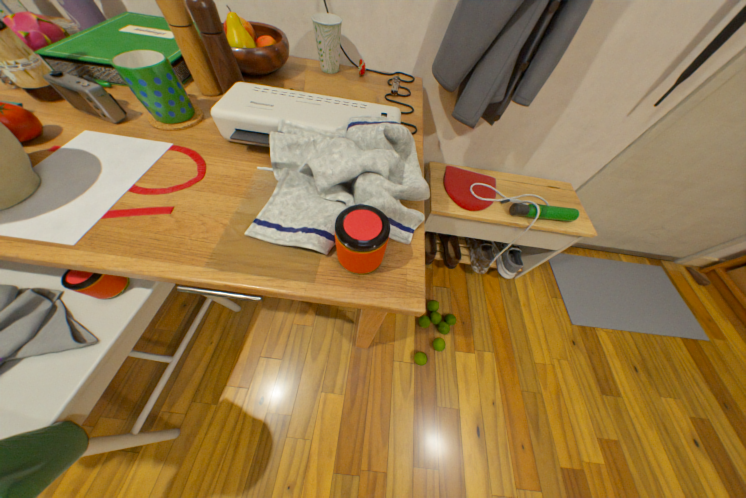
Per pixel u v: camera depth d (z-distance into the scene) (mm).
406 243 359
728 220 1068
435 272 1180
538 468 804
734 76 630
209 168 405
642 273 1305
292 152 385
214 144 440
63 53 476
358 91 559
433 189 856
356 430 809
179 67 529
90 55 482
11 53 394
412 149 418
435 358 961
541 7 450
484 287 1163
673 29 567
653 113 727
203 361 873
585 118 761
